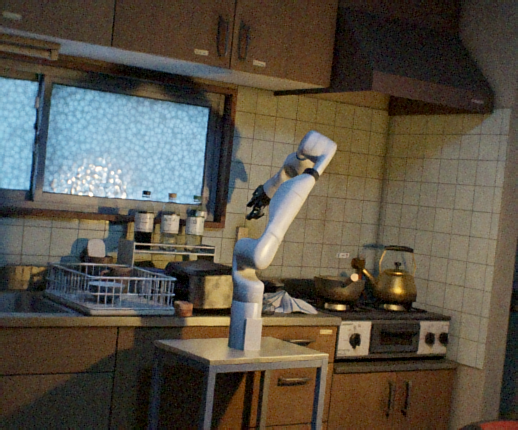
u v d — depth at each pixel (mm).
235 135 3549
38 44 2838
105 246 3282
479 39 3581
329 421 3230
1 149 3150
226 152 3538
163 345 2683
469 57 3587
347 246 3913
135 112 3383
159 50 2931
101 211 3316
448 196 3662
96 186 3322
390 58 3255
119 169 3367
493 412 3506
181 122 3495
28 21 2685
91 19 2793
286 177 3228
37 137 3180
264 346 2796
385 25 3402
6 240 3078
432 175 3744
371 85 3142
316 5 3262
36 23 2698
